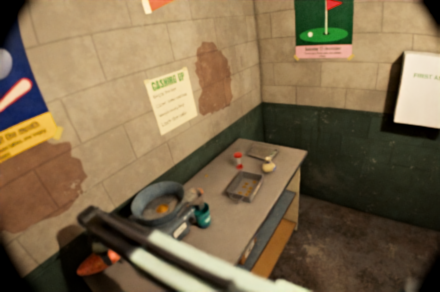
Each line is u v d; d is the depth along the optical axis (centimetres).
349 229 184.7
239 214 109.9
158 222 83.3
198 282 40.1
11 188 65.3
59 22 68.8
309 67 167.7
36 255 74.1
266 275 151.8
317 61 161.8
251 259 127.9
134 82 99.2
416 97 121.0
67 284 85.8
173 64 115.6
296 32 160.2
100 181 94.0
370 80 145.8
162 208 91.2
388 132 154.2
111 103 92.1
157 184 99.9
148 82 105.1
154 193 98.8
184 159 135.8
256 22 174.5
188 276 41.5
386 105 146.7
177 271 42.7
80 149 84.6
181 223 87.8
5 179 63.3
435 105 115.6
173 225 85.0
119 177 101.6
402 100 127.0
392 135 153.3
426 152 142.6
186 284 40.0
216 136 158.9
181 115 126.9
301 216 207.8
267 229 145.7
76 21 73.5
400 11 114.6
